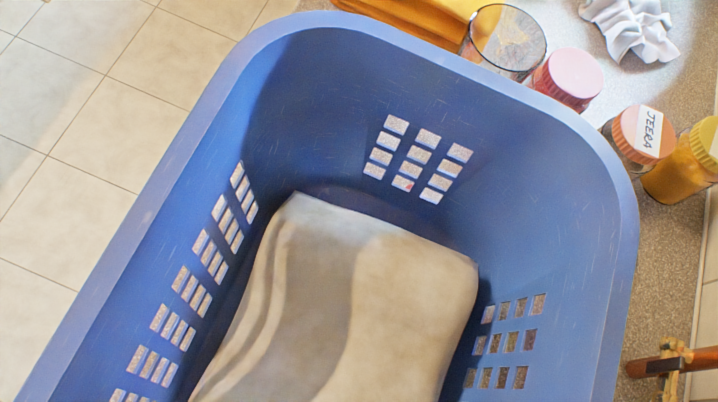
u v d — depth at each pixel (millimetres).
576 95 603
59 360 319
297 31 441
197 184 406
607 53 792
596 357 387
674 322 648
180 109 1623
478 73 460
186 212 404
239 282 561
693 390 613
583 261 455
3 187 1437
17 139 1492
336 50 469
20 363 1292
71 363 321
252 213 596
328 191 619
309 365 492
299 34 444
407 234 559
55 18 1654
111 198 1484
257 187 535
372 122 533
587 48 787
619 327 399
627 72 786
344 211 564
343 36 457
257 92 453
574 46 784
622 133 598
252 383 472
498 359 498
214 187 437
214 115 398
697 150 623
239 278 563
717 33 859
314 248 516
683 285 670
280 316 510
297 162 571
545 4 804
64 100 1561
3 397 1258
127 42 1672
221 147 425
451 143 522
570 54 624
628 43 779
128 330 376
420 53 456
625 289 411
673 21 848
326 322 508
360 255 515
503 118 478
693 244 696
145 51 1672
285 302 512
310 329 507
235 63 418
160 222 370
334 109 526
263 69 443
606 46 797
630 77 783
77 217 1447
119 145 1544
